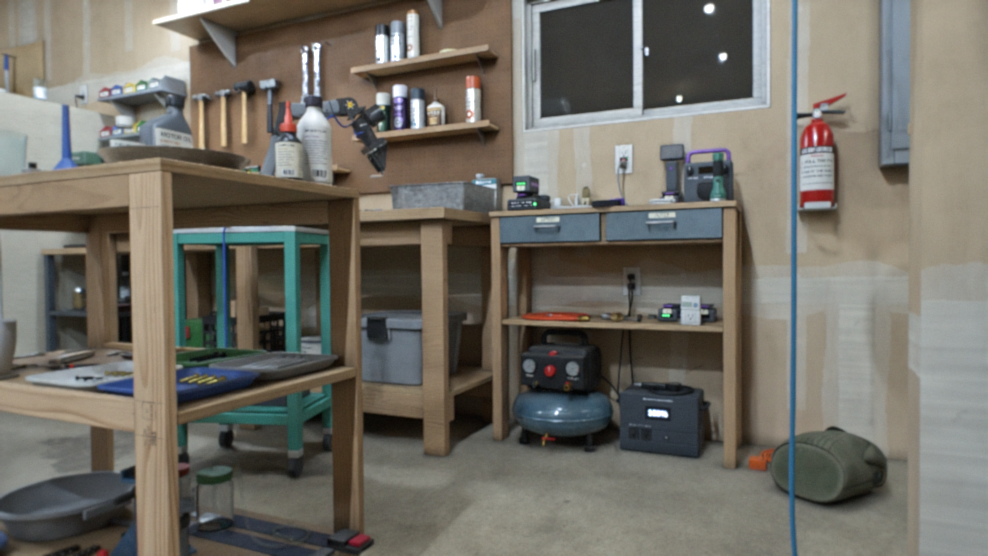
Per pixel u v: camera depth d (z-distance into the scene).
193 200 1.240
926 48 0.931
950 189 0.923
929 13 0.928
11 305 3.316
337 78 3.143
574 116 2.709
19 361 1.356
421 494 1.908
